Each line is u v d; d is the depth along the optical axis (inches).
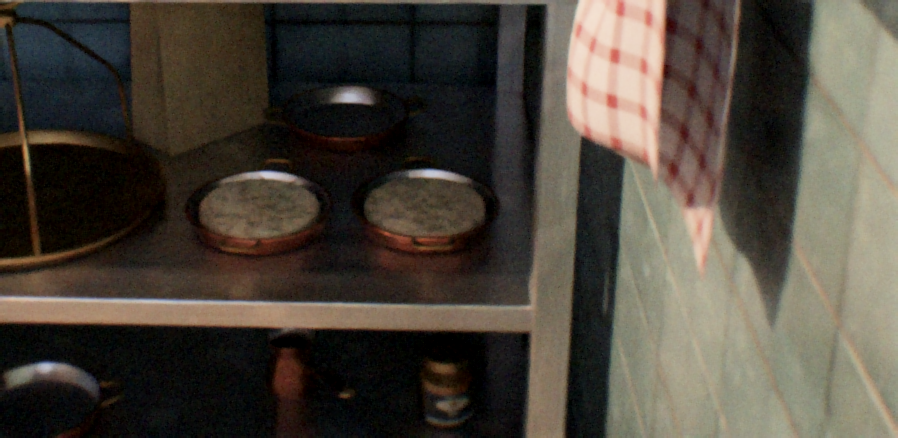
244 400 70.68
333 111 73.52
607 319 57.50
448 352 67.63
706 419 39.27
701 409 39.91
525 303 55.87
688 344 41.70
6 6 61.20
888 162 24.93
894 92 24.64
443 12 77.01
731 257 36.44
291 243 59.82
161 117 68.95
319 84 77.27
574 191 53.47
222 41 69.38
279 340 71.90
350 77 78.67
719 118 32.17
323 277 57.99
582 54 33.86
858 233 26.58
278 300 56.37
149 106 69.71
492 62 77.85
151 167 67.08
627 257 52.69
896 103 24.54
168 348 75.15
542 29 51.97
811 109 29.54
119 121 73.04
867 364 26.00
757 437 33.78
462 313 55.84
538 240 54.28
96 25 78.47
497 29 74.74
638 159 35.79
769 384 32.72
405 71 78.35
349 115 73.01
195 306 56.45
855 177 26.73
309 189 64.25
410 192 63.13
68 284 57.79
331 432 68.13
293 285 57.43
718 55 32.36
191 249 60.35
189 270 58.69
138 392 71.46
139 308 56.64
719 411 37.87
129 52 78.92
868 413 25.90
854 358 26.76
